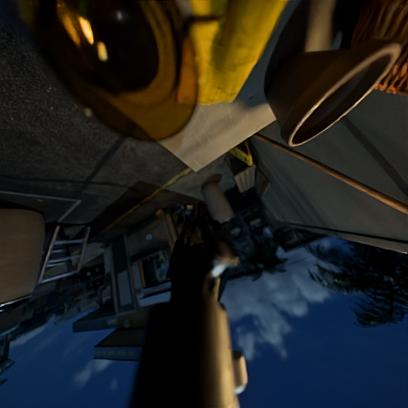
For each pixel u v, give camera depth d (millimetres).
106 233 2542
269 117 225
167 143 186
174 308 75
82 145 805
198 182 2150
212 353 62
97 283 5002
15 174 770
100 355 2042
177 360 57
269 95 166
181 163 1472
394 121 280
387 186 366
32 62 439
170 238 2391
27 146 669
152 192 1806
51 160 799
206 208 162
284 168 995
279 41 120
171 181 1746
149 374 55
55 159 805
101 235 2526
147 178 1456
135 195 1682
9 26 358
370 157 371
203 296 80
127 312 2478
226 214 2088
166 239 2432
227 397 54
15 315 3679
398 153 303
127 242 2985
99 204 1509
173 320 69
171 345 61
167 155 1253
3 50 389
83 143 797
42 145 699
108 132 807
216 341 67
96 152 895
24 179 827
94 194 1303
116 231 2689
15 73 442
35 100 530
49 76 488
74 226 1729
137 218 2500
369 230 515
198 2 79
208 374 55
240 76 115
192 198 2783
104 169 1068
